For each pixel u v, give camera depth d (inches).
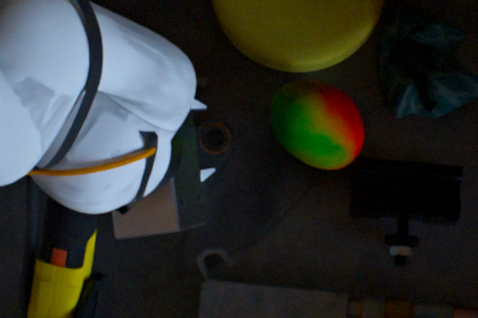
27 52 30.58
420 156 46.09
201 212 40.36
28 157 31.92
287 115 43.16
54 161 33.18
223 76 46.79
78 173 33.62
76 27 31.27
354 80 46.72
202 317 44.01
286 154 46.14
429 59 45.81
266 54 45.94
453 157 46.07
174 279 45.18
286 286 44.29
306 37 45.96
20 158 31.75
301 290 44.14
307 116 43.15
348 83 46.70
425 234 45.47
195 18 47.28
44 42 30.70
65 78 31.13
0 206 45.79
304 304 44.02
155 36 34.46
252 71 46.82
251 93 46.64
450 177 44.60
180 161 38.13
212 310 44.06
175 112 34.36
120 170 34.05
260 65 46.87
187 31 47.17
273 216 45.65
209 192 45.85
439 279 45.12
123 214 36.66
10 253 45.42
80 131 33.78
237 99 46.60
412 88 45.83
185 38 47.11
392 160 44.75
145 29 34.49
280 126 43.40
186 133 38.91
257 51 45.99
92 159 33.76
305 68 46.30
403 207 44.38
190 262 45.31
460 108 46.47
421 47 46.34
